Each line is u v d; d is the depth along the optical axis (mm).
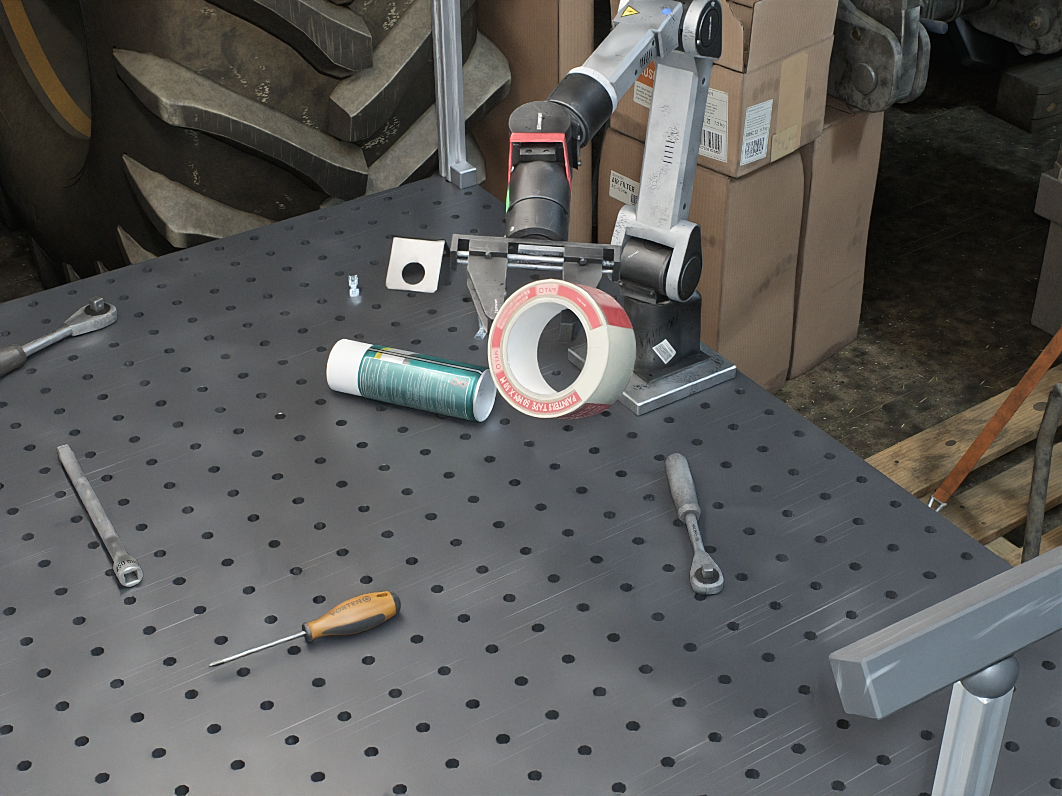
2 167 3399
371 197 2207
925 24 2823
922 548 1558
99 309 1922
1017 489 2670
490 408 1758
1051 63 4233
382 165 2842
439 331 1908
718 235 2812
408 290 1987
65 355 1873
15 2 3426
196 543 1577
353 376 1755
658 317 1754
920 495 2684
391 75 2646
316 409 1772
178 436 1732
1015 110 4199
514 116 1437
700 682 1407
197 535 1588
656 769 1322
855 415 3101
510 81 2858
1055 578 697
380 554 1560
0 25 3405
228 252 2079
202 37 2489
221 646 1453
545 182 1394
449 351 1870
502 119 3031
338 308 1956
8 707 1390
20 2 3430
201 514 1616
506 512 1613
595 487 1647
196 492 1647
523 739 1352
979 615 678
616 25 1561
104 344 1892
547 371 1832
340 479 1663
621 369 1274
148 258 2850
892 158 4062
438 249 1995
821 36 2730
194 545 1575
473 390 1708
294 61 2582
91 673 1425
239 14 2489
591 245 1371
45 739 1358
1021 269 3575
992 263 3599
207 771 1326
